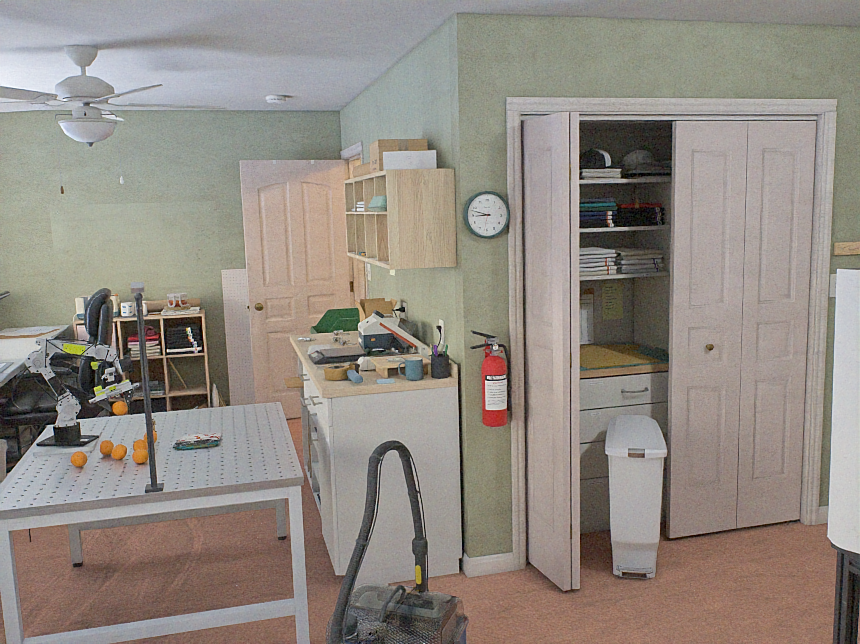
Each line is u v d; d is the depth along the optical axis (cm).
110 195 599.5
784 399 395.5
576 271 320.5
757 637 302.7
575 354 325.5
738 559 368.3
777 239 381.5
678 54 351.6
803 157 378.8
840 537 190.9
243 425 357.7
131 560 386.2
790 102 367.7
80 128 365.4
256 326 615.8
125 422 368.9
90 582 364.3
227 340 630.3
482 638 307.6
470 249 339.0
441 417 350.7
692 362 379.2
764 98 365.6
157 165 605.2
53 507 266.4
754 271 380.4
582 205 396.4
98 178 595.7
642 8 325.6
